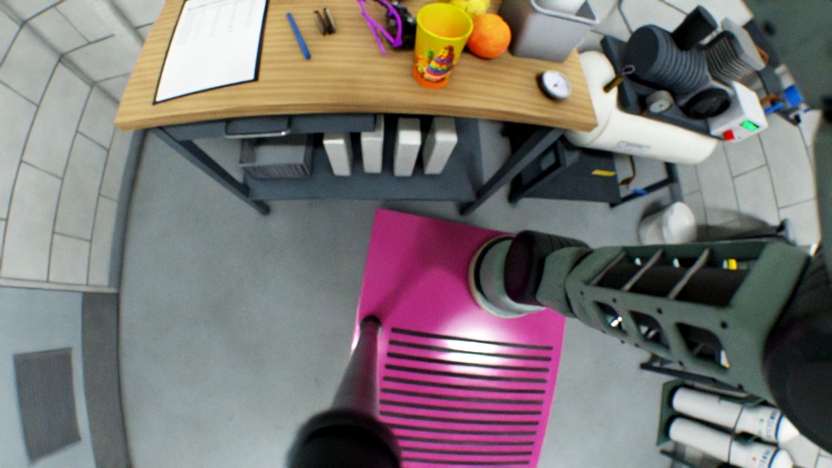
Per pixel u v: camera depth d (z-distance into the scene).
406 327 0.672
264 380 1.189
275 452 1.130
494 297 0.596
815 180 0.054
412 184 1.133
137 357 1.147
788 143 0.702
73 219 0.902
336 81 0.483
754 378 0.108
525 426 0.644
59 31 0.590
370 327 0.529
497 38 0.451
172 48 0.478
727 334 0.126
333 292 1.279
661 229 1.243
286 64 0.485
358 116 0.576
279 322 1.240
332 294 1.277
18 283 0.616
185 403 1.133
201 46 0.481
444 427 0.635
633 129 0.755
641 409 1.258
